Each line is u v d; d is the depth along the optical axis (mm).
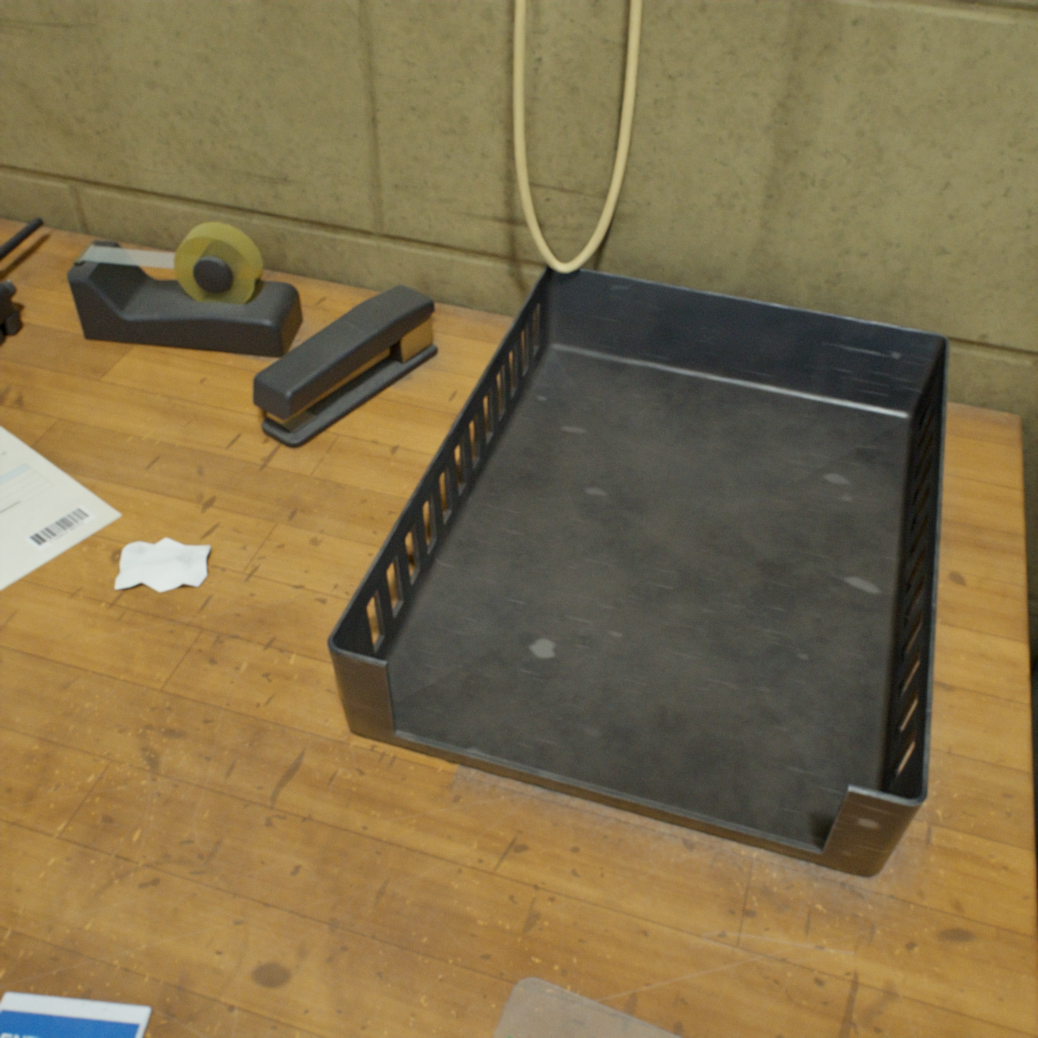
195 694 539
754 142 661
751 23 618
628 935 455
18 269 819
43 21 752
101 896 461
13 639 561
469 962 445
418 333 730
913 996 440
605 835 488
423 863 476
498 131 705
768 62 629
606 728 526
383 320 697
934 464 593
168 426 689
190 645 561
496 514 632
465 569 600
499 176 726
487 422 700
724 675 551
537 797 502
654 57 646
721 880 474
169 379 725
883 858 461
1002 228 650
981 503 656
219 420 695
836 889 472
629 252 734
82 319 741
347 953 446
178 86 754
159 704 534
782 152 660
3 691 537
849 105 631
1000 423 714
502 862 478
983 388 721
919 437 667
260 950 446
